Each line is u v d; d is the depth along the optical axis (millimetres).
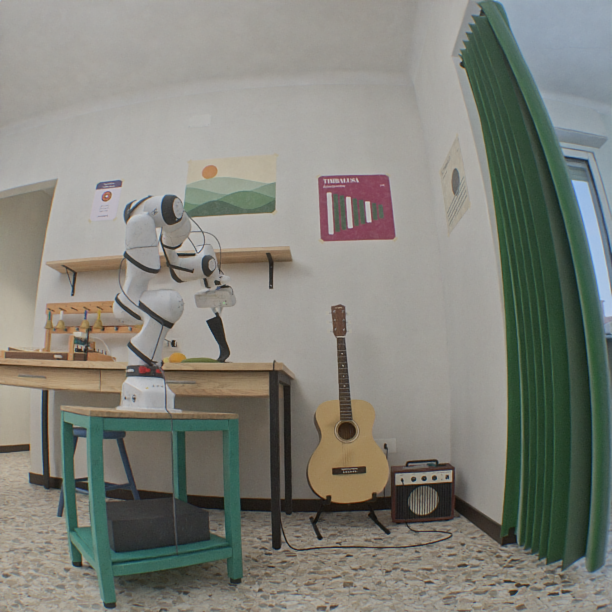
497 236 1631
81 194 2656
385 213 2520
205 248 1766
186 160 2659
